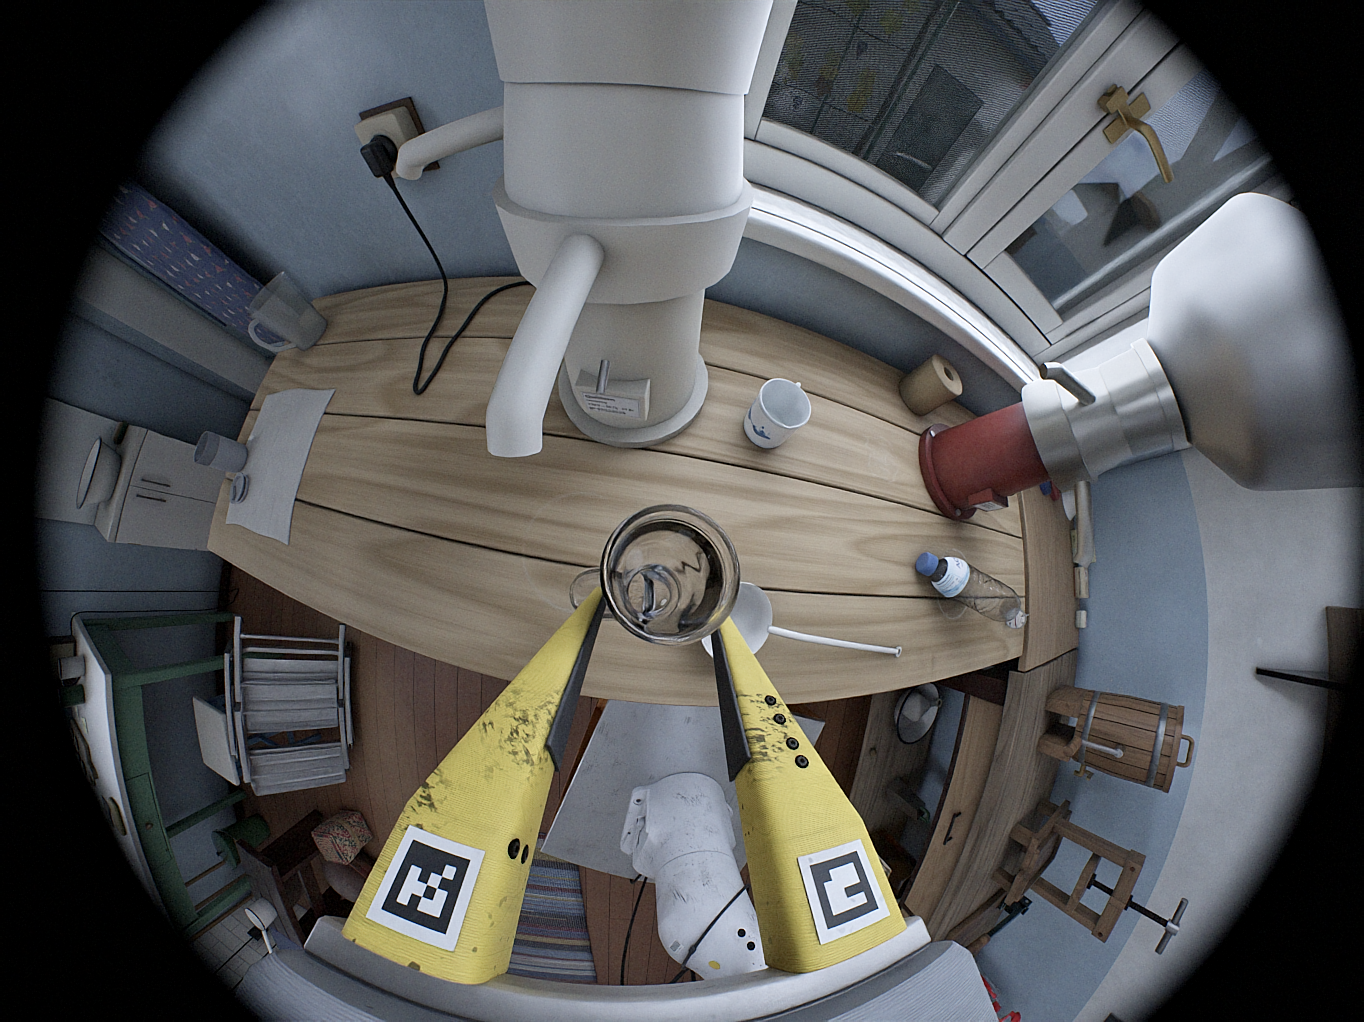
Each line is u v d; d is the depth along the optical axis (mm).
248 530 156
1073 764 365
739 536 315
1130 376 107
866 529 353
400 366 262
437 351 278
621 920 662
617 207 85
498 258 301
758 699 68
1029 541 465
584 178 71
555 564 271
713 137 68
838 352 409
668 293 135
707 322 366
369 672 704
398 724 693
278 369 197
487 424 82
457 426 271
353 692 657
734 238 124
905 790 780
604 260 105
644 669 269
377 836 487
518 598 256
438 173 152
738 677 76
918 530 374
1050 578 475
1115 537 440
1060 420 184
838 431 373
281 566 173
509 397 80
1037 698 399
